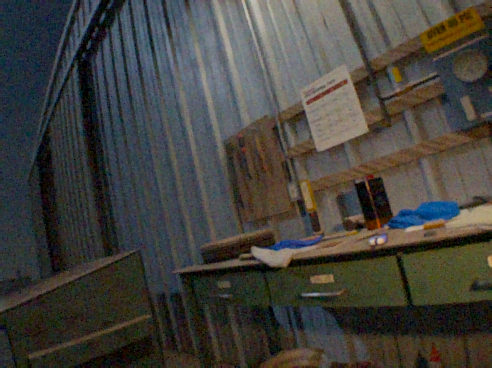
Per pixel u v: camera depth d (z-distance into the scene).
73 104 4.082
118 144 3.324
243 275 1.054
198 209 2.278
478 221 0.511
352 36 1.313
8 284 6.754
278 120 1.599
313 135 1.462
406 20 1.133
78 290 1.585
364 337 1.367
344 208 1.414
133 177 3.091
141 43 2.802
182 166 2.394
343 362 1.456
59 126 4.891
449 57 0.941
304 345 1.615
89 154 3.720
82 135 3.782
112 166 3.506
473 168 1.014
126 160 3.122
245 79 1.819
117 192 3.443
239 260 1.151
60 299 1.504
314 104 1.445
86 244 3.992
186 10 2.187
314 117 1.451
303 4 1.460
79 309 1.558
